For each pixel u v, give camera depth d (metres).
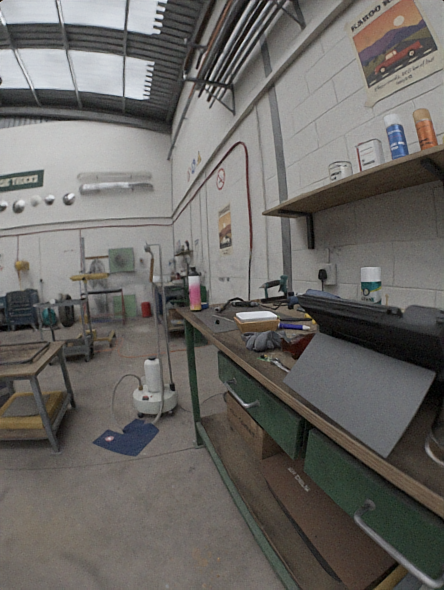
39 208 4.654
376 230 0.907
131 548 0.604
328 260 1.201
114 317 5.575
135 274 5.770
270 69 1.353
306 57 1.007
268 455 0.947
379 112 0.735
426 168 0.497
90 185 4.914
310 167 1.234
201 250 3.489
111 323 5.085
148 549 0.610
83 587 0.391
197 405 1.271
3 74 2.722
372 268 0.569
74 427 1.396
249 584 0.472
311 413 0.278
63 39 2.295
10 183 4.228
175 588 0.455
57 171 4.695
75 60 2.994
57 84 3.608
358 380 0.259
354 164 0.944
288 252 1.555
